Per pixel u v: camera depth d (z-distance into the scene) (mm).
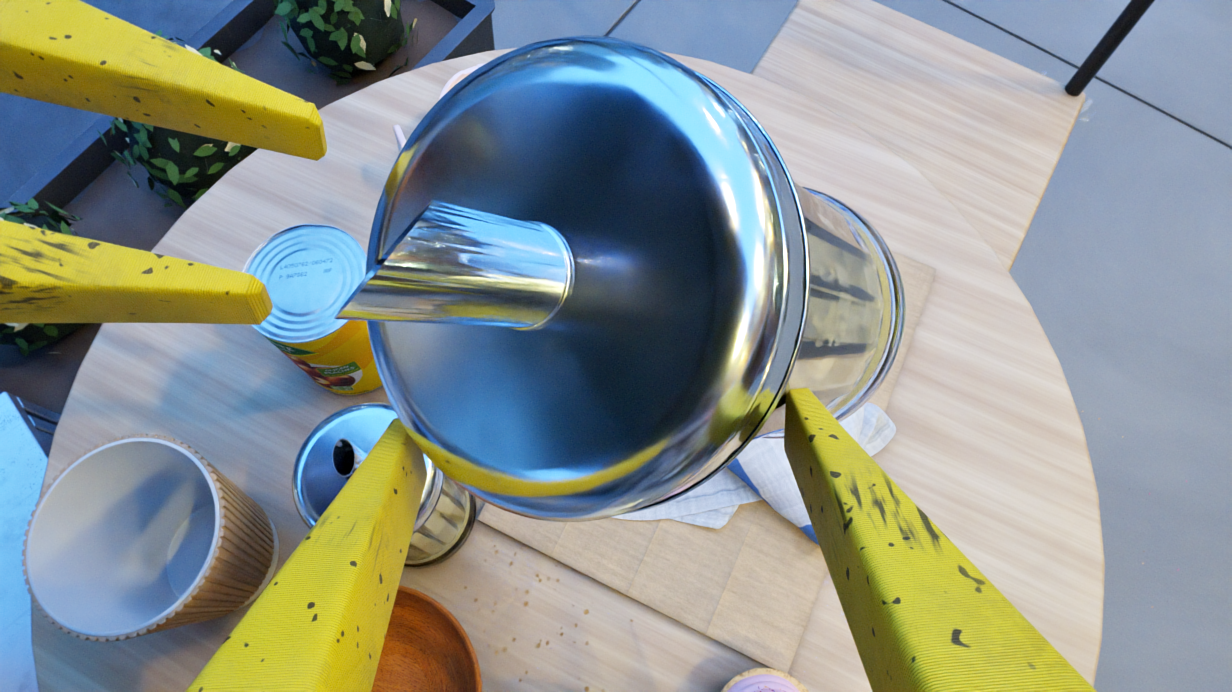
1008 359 533
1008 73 968
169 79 138
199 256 568
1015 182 909
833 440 121
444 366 120
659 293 102
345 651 95
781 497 473
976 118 943
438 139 121
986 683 80
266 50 1098
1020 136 933
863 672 462
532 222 111
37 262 121
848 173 589
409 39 1101
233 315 135
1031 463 507
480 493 119
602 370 106
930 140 932
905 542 100
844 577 107
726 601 473
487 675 464
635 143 104
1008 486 502
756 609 472
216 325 548
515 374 113
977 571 95
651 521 491
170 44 141
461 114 119
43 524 394
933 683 81
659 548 485
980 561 485
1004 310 547
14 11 136
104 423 522
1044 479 503
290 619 96
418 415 122
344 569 103
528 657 467
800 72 970
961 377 529
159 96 141
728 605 473
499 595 480
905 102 952
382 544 113
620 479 106
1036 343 538
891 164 592
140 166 1029
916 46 984
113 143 1016
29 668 629
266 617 96
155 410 525
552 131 111
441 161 121
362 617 102
